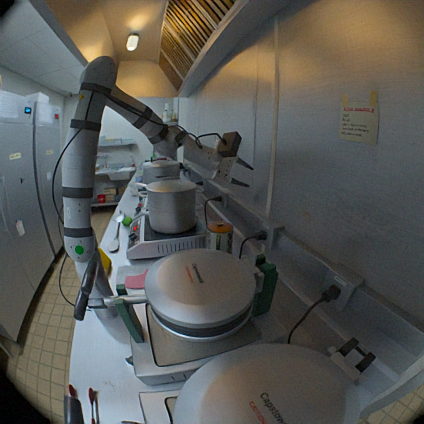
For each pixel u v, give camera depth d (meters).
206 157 0.573
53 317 0.840
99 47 0.849
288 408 0.096
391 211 0.265
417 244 0.205
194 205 0.897
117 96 0.385
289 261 0.573
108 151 3.430
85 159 0.314
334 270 0.355
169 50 1.247
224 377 0.147
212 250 0.450
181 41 1.004
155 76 1.814
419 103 0.174
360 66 0.271
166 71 1.715
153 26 1.026
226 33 0.661
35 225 1.158
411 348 0.132
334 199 0.405
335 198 0.402
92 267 0.267
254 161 0.748
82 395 0.121
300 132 0.494
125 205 1.431
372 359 0.135
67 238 0.309
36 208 1.213
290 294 0.527
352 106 0.321
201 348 0.324
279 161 0.599
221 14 0.573
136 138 3.632
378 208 0.294
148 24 0.978
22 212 0.936
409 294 0.200
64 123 2.749
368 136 0.297
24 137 0.917
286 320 0.498
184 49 1.064
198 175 1.538
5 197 0.671
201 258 0.404
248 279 0.351
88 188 0.339
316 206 0.462
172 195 0.788
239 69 0.795
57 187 1.764
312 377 0.135
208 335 0.262
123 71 1.626
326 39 0.327
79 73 1.811
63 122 2.728
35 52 0.695
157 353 0.289
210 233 0.705
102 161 3.423
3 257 0.532
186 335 0.259
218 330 0.266
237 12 0.487
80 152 0.300
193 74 1.253
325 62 0.357
